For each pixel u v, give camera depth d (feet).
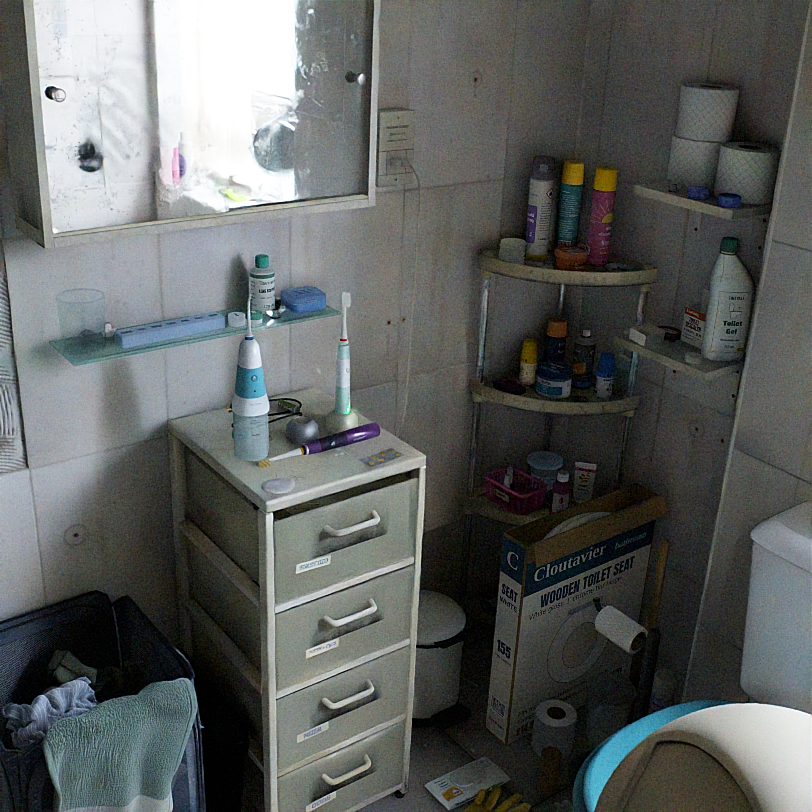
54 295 5.840
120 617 6.694
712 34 6.676
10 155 5.383
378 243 7.066
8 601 6.340
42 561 6.385
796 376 6.264
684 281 7.298
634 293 7.701
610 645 8.156
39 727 5.747
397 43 6.595
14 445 6.047
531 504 8.143
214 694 6.789
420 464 6.193
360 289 7.113
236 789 6.653
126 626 6.722
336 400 6.406
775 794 3.063
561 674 7.886
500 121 7.324
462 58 6.936
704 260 7.119
